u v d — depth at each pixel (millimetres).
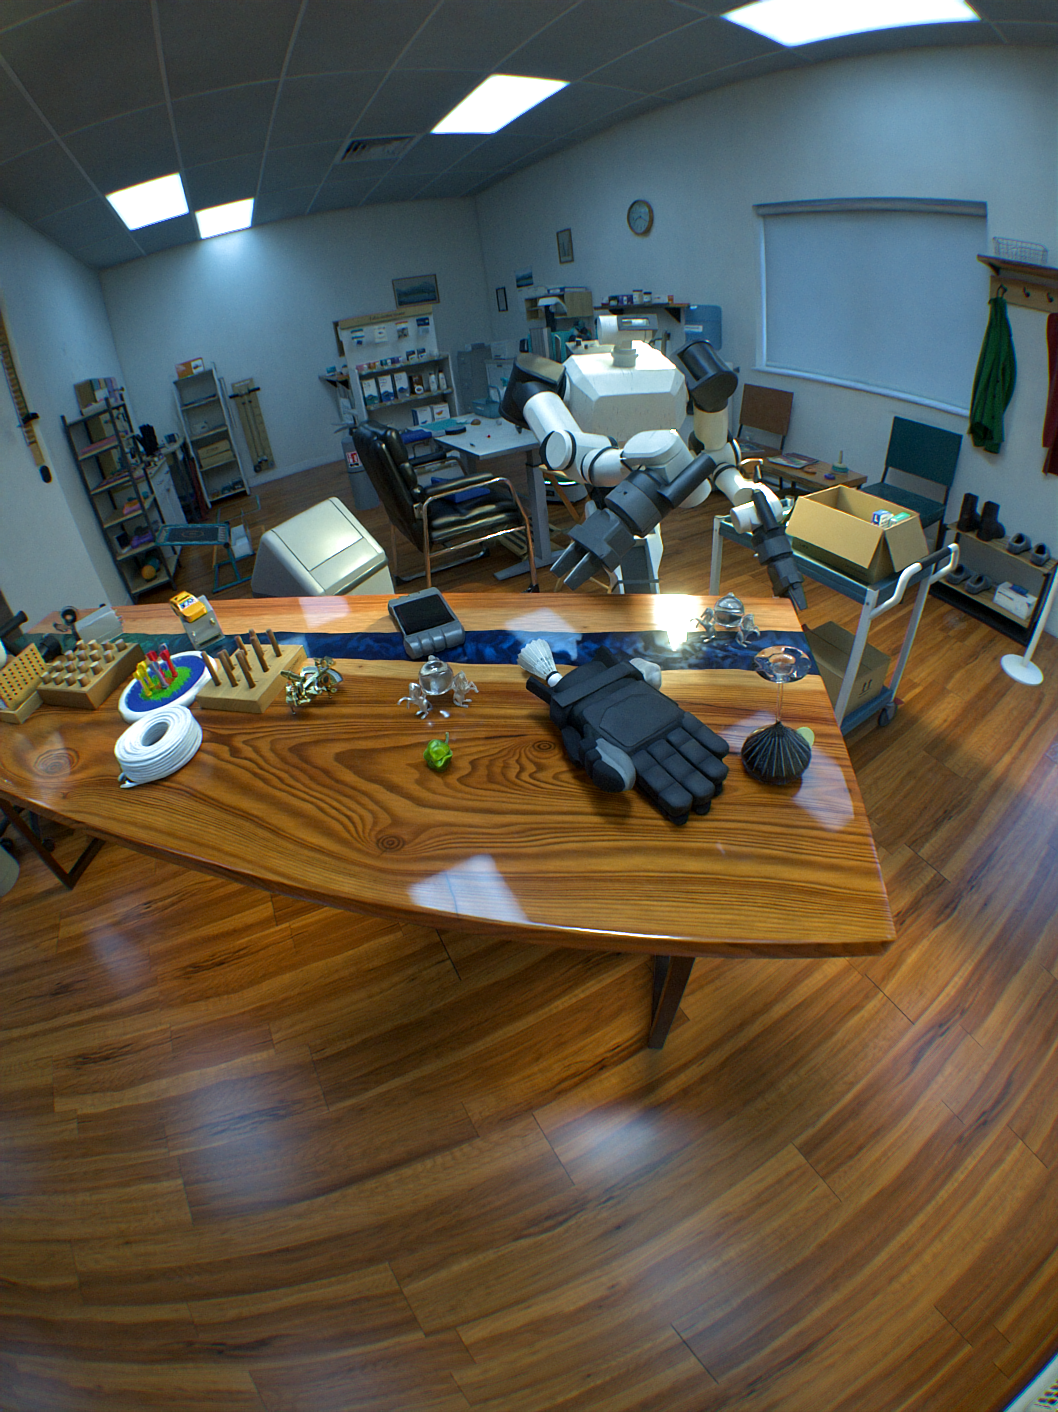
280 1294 603
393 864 682
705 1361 444
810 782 698
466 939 1350
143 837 747
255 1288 606
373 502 4386
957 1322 306
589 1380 449
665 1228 714
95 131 1396
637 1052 1052
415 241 5246
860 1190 669
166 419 5079
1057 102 647
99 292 3885
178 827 761
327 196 4080
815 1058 947
